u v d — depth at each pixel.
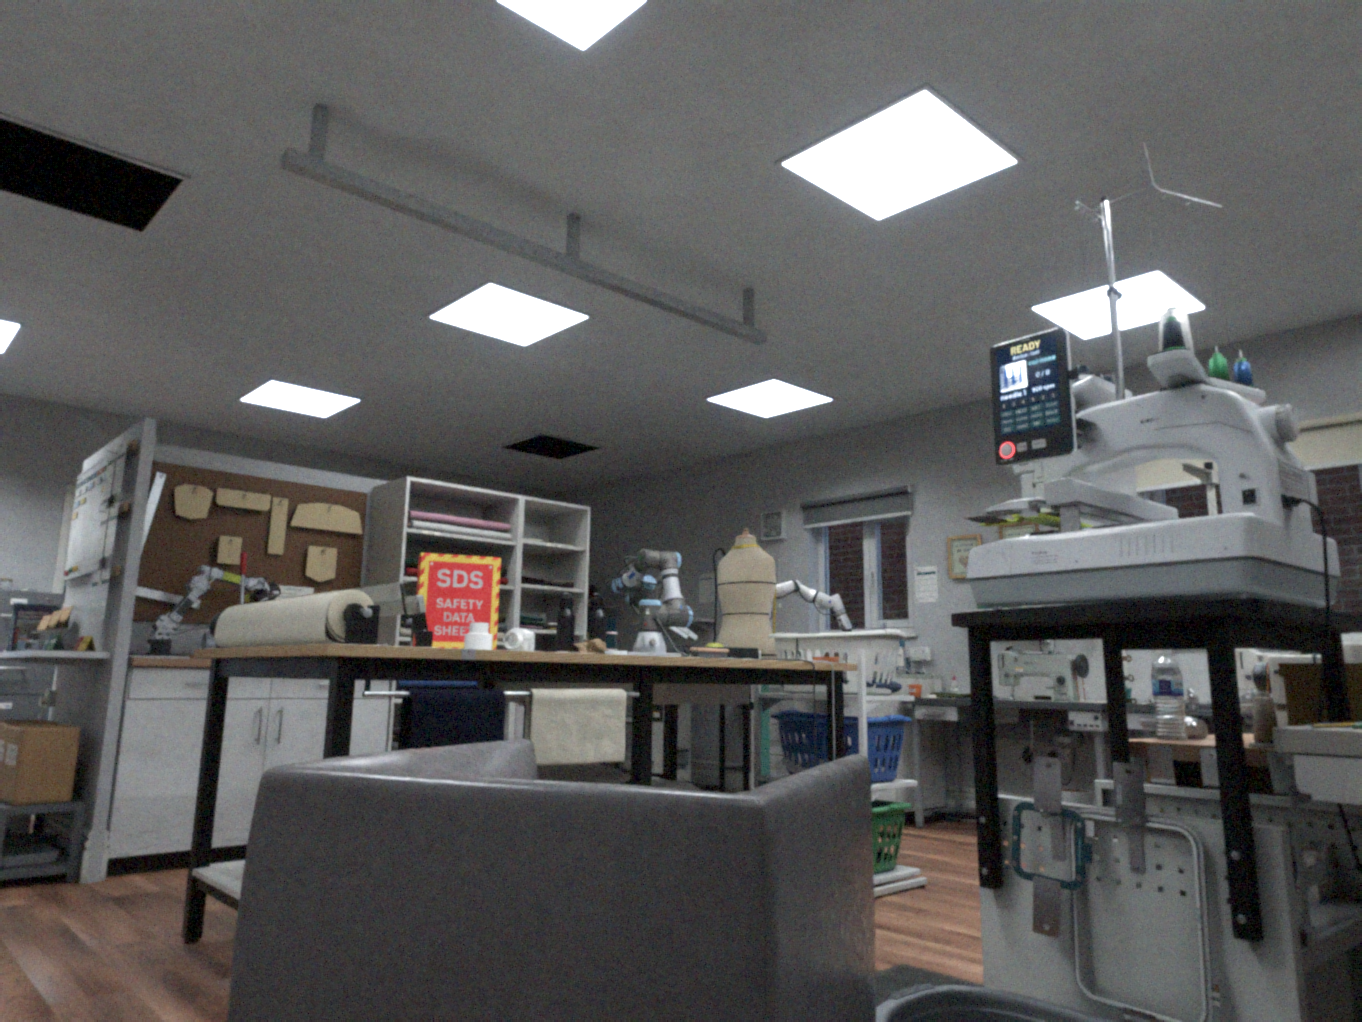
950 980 2.679
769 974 0.939
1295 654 2.453
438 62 2.863
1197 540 1.734
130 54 2.849
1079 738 5.087
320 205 3.750
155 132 3.259
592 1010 0.982
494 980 1.029
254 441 7.473
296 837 1.167
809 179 3.477
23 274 4.451
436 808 1.106
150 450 4.120
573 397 6.268
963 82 2.919
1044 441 1.935
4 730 4.024
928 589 6.256
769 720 6.018
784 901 0.992
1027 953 1.848
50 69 2.926
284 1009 1.122
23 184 3.602
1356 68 2.824
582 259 4.197
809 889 1.093
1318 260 4.093
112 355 5.577
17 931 3.045
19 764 3.707
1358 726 1.577
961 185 3.501
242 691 4.277
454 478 8.666
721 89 2.973
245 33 2.747
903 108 3.038
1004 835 1.918
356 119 3.164
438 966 1.057
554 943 1.012
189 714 4.115
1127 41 2.722
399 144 3.309
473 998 1.034
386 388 6.136
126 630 3.966
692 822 0.992
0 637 5.665
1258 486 1.799
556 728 2.757
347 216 3.836
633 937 0.983
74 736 3.850
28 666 5.741
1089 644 5.422
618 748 2.903
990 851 1.895
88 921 3.180
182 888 3.685
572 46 2.763
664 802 1.011
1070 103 3.016
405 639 4.907
